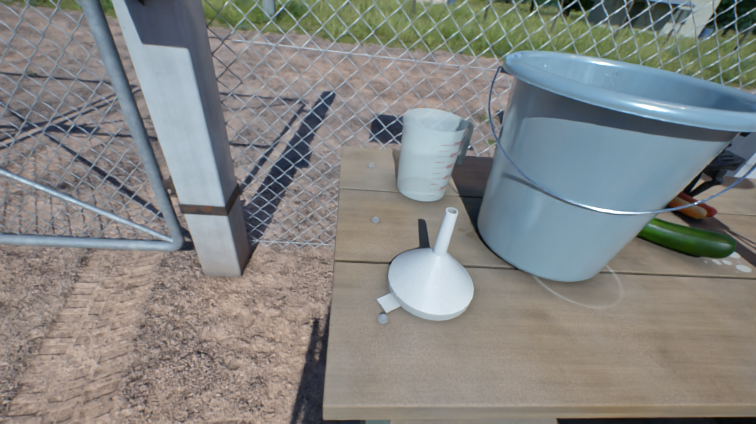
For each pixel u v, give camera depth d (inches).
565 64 19.16
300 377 39.48
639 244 22.46
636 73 18.29
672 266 20.86
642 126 11.90
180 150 37.18
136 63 31.32
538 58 18.41
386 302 15.89
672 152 12.27
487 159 31.31
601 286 18.63
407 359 13.72
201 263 48.81
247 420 35.19
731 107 14.55
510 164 16.62
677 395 13.72
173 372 38.35
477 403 12.56
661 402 13.39
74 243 48.08
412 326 15.07
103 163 73.30
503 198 17.65
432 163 21.73
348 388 12.49
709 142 12.07
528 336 15.31
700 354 15.55
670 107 10.79
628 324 16.57
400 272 16.40
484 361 14.03
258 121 102.60
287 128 100.59
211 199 41.61
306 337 43.87
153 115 34.54
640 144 12.29
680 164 12.67
